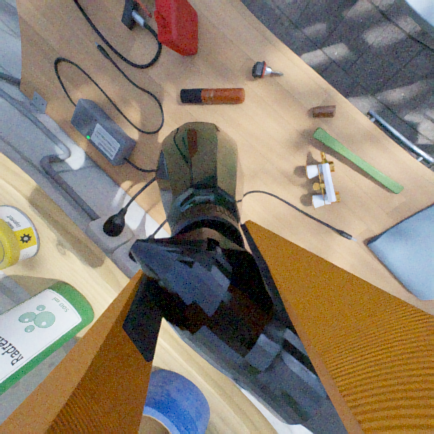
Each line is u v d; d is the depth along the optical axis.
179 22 0.443
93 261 0.311
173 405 0.287
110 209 0.640
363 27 1.066
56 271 0.354
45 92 0.709
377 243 0.496
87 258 0.309
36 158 0.601
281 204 0.560
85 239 0.325
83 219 0.566
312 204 0.509
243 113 0.530
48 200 0.330
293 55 0.465
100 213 0.610
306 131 0.497
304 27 1.127
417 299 0.517
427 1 0.919
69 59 0.647
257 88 0.505
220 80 0.527
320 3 1.093
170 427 0.278
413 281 0.492
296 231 0.566
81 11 0.587
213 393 0.292
